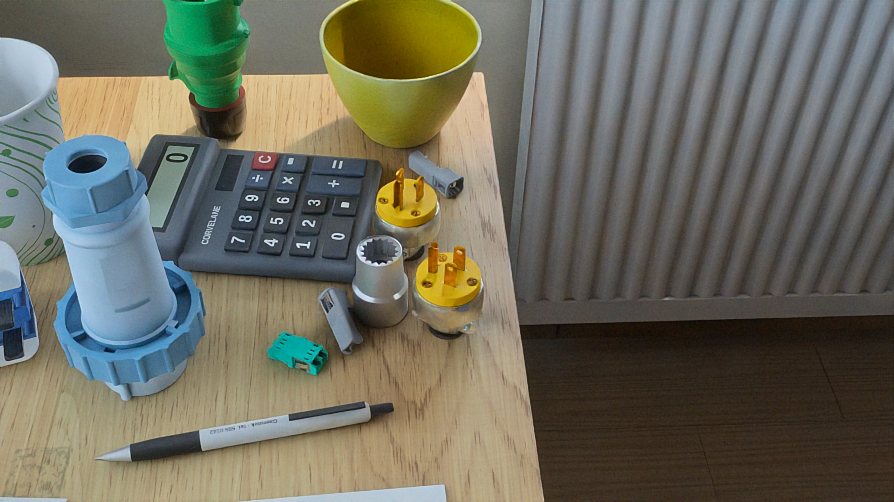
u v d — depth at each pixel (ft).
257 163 2.081
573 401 4.815
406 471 1.640
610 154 3.908
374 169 2.095
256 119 2.272
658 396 4.849
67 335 1.632
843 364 5.018
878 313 4.655
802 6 3.518
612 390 4.867
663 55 3.612
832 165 4.014
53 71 1.766
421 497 1.601
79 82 2.351
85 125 2.241
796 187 4.085
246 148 2.200
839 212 4.197
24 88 1.889
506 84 4.056
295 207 2.007
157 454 1.625
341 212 1.985
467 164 2.182
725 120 3.826
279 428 1.657
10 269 1.674
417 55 2.288
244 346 1.813
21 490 1.597
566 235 4.196
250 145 2.207
